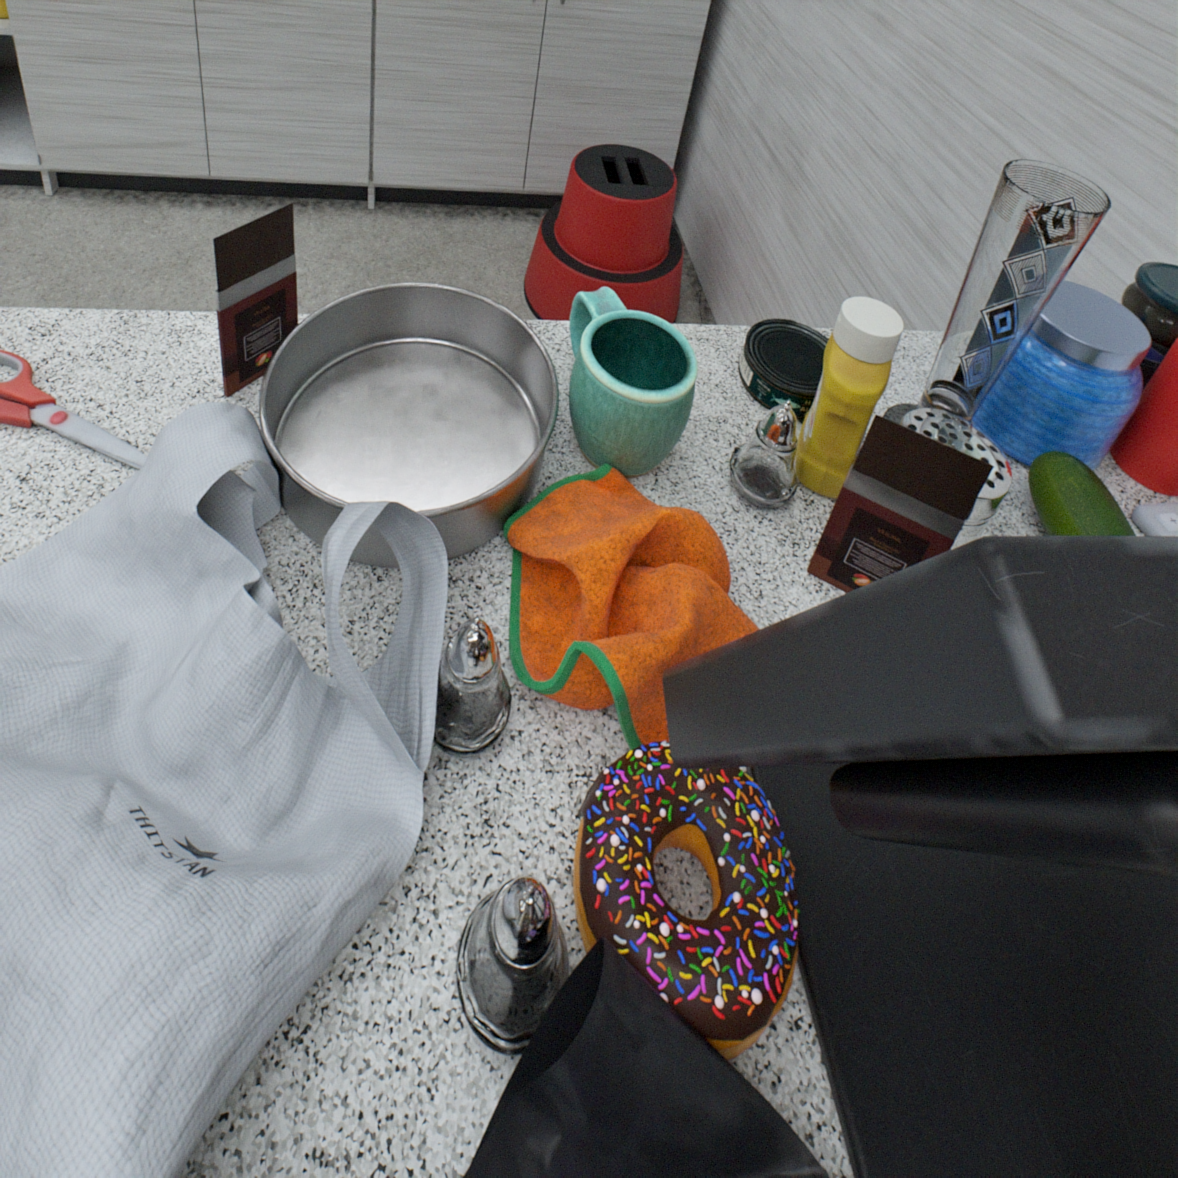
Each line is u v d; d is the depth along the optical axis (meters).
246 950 0.309
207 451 0.478
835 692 0.214
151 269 2.039
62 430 0.558
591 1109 0.298
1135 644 0.155
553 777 0.419
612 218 1.870
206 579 0.458
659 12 2.132
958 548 0.172
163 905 0.312
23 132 2.344
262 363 0.622
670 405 0.540
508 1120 0.295
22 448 0.551
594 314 0.608
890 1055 0.340
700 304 2.160
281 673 0.410
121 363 0.624
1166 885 0.402
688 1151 0.301
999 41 1.105
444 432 0.598
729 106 2.099
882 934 0.372
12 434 0.560
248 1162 0.306
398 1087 0.325
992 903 0.387
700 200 2.279
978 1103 0.332
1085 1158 0.323
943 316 1.188
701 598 0.458
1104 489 0.561
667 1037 0.311
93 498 0.525
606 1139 0.298
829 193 1.547
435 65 2.150
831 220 1.533
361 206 2.378
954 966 0.366
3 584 0.466
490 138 2.271
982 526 0.515
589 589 0.456
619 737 0.438
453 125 2.241
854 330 0.542
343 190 2.381
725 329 0.736
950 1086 0.335
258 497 0.536
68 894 0.313
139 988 0.289
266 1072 0.324
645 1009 0.313
